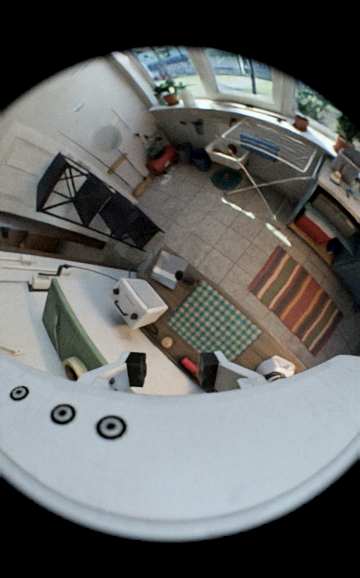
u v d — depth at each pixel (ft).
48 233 4.018
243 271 4.484
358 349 2.344
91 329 1.953
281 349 1.860
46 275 1.735
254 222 4.239
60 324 1.152
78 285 2.553
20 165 1.478
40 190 1.903
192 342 2.443
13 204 2.137
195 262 5.109
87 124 2.060
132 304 2.022
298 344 3.686
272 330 4.104
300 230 3.339
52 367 1.085
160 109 2.299
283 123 1.075
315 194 2.094
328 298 3.191
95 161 3.511
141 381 0.238
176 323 2.551
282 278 3.946
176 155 4.764
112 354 1.847
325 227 2.263
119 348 2.034
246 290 4.460
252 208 4.219
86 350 0.988
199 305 2.392
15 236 6.323
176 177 5.292
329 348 3.095
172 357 2.598
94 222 5.235
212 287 2.306
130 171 4.901
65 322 1.105
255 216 4.210
